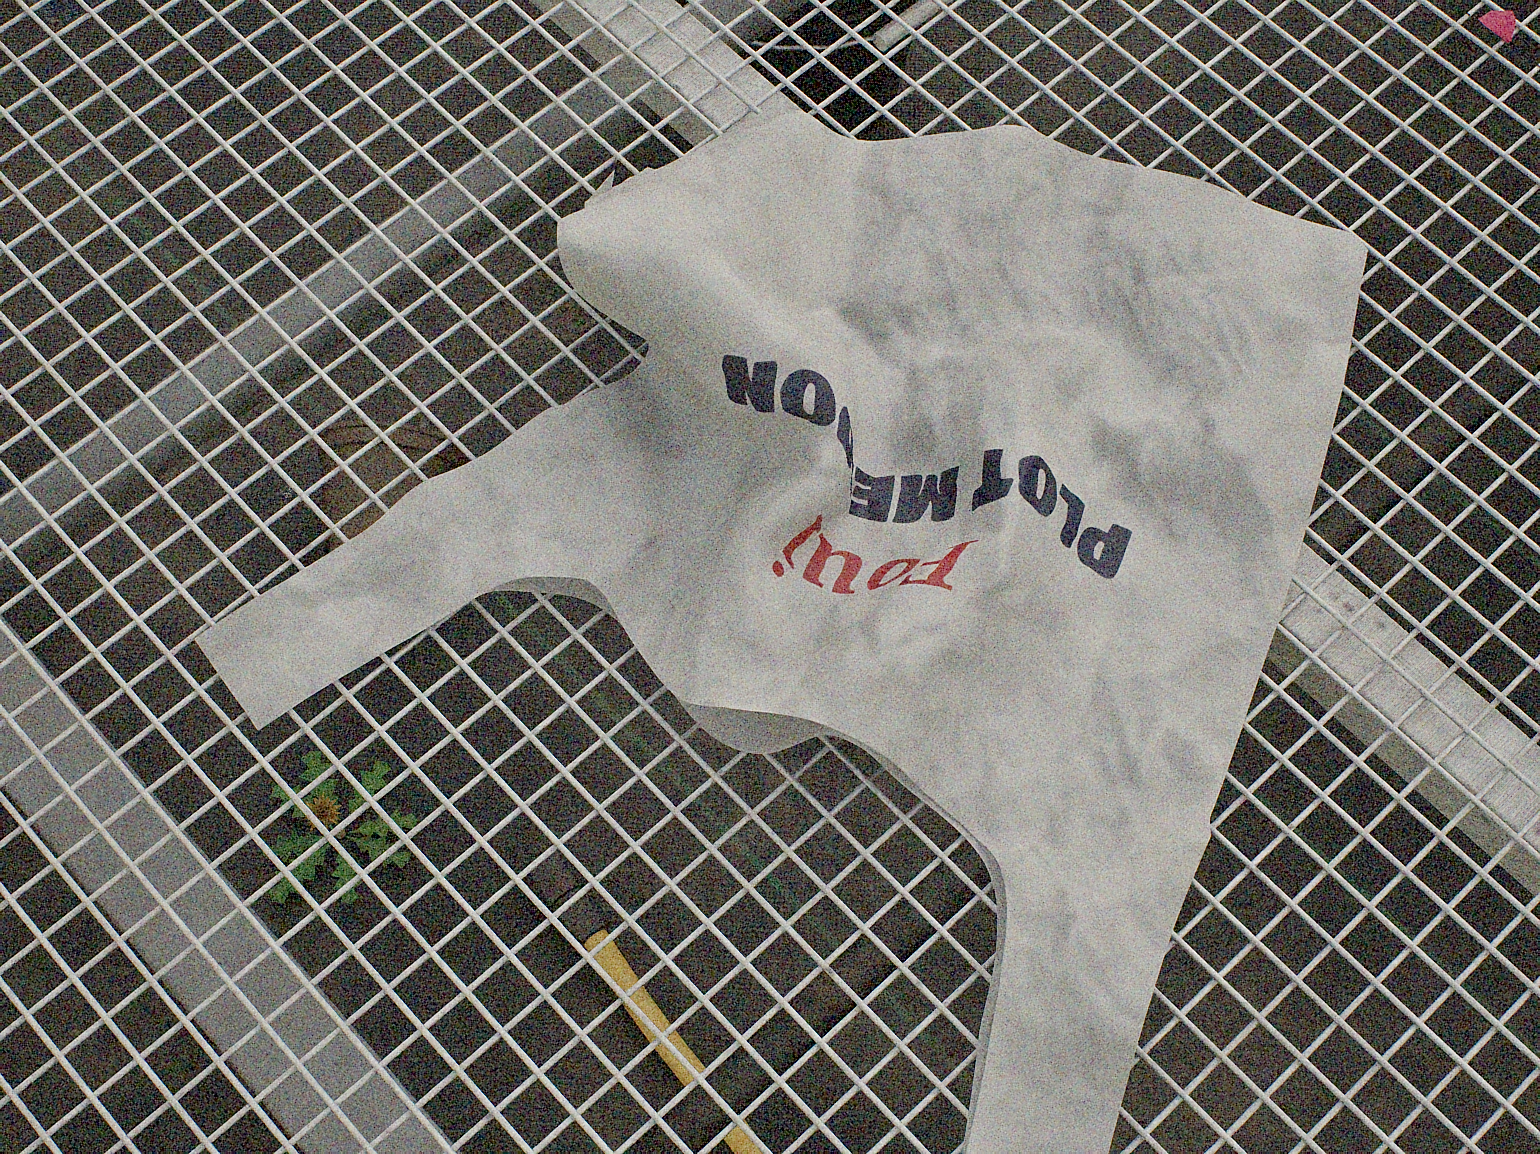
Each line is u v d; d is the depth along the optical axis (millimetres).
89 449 941
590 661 1656
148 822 819
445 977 1550
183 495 1718
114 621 1670
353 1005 1541
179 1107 734
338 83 1894
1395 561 1694
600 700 1642
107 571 1689
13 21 938
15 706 839
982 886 1279
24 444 1737
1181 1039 1531
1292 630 819
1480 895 1577
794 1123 1505
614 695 1644
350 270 880
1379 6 1934
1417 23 1926
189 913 804
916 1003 1542
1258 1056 1526
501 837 1595
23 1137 1500
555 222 1831
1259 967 1554
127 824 819
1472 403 1411
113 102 1885
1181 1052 1527
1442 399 857
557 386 1762
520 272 1809
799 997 1243
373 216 1833
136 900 806
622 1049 1527
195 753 792
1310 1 1936
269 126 911
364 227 1829
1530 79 923
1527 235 1828
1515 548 1700
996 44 1914
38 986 1546
